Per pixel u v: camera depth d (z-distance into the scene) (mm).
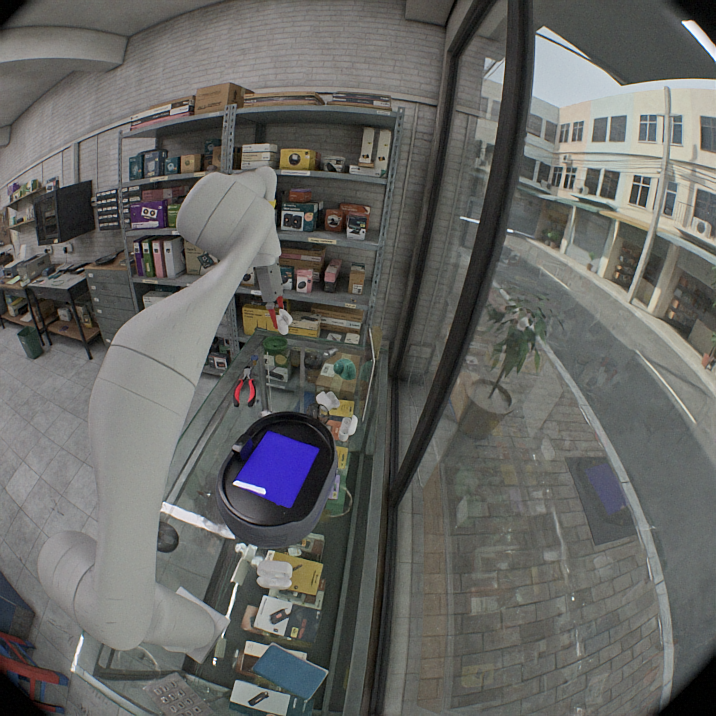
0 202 1686
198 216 264
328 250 1958
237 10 968
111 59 948
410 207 1736
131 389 179
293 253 1797
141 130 1155
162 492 198
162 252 1664
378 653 720
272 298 676
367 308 1672
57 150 1451
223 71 1276
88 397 1737
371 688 598
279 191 1563
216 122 1314
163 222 1545
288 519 421
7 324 2256
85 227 1827
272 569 398
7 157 1318
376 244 1489
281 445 574
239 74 1298
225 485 471
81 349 2190
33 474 1036
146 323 202
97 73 1080
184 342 219
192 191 254
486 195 648
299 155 1305
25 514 793
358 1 947
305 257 1805
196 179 1735
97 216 1901
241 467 510
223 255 305
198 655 242
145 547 161
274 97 1098
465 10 596
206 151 1503
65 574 102
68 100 1164
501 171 548
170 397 203
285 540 433
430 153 1512
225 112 1127
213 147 1385
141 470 172
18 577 446
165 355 203
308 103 1113
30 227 1946
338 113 1162
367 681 629
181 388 215
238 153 1502
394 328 2222
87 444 1407
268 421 609
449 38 946
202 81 1310
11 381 1554
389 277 2002
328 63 1253
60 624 417
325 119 1339
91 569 121
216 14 968
